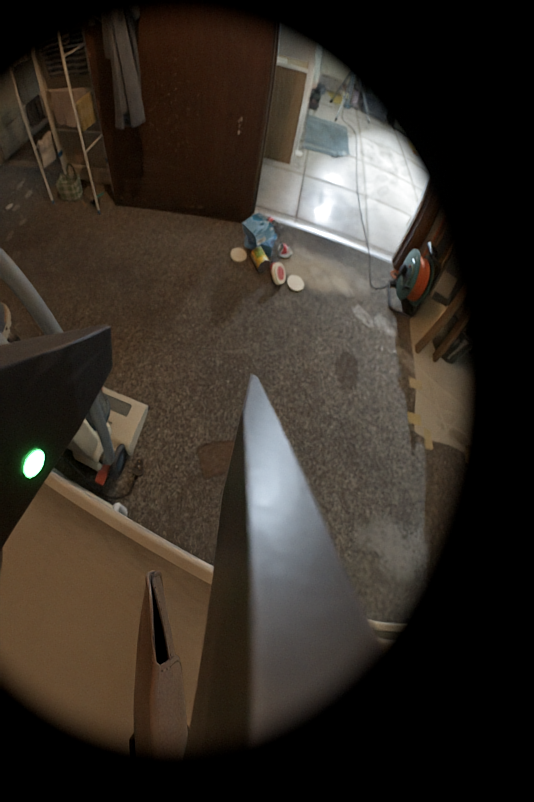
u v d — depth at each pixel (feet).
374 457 3.618
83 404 0.204
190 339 4.581
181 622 0.624
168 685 0.405
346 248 5.349
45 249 5.756
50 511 0.744
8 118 7.310
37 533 0.720
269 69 3.596
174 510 3.505
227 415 3.998
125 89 4.028
